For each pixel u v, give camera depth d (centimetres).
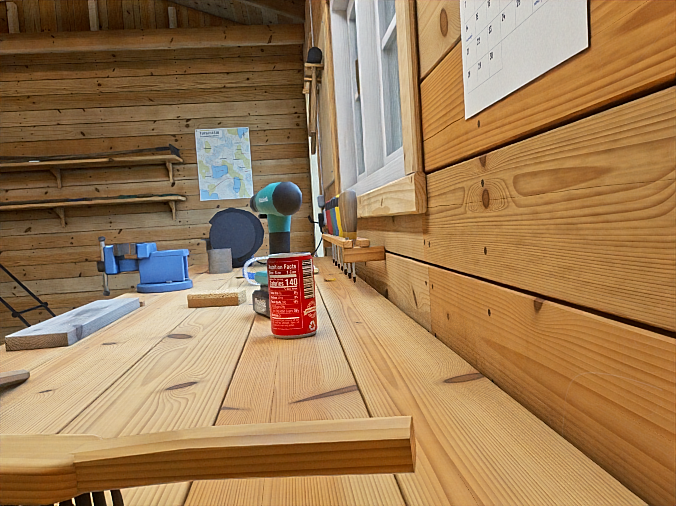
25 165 410.8
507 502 31.5
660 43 27.9
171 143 450.2
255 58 451.8
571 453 37.3
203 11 454.2
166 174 451.1
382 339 75.7
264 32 395.3
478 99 53.7
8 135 439.8
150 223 452.1
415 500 32.4
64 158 425.4
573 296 38.4
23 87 438.9
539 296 45.3
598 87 33.6
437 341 72.4
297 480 35.8
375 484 34.6
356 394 52.6
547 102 40.1
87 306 114.0
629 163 31.2
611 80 32.2
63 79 441.1
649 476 31.4
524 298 46.8
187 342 82.1
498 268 52.2
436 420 44.7
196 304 117.6
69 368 70.6
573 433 39.9
